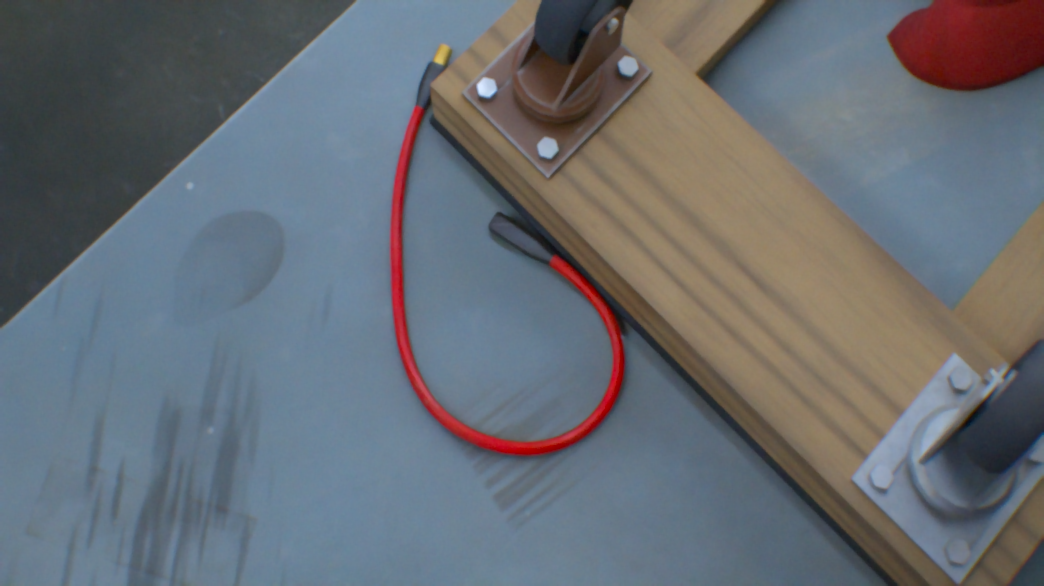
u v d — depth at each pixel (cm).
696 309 79.7
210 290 85.8
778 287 80.2
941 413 75.1
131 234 87.1
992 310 82.0
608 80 84.7
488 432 82.4
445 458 81.9
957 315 81.9
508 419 82.7
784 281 80.3
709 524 80.4
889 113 90.0
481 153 86.1
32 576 79.5
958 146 89.2
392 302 84.8
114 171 182.9
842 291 80.1
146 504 80.9
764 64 91.4
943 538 74.5
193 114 185.9
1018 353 81.0
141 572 79.5
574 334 84.6
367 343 84.5
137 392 83.4
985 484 73.7
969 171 88.5
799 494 80.5
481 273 86.1
